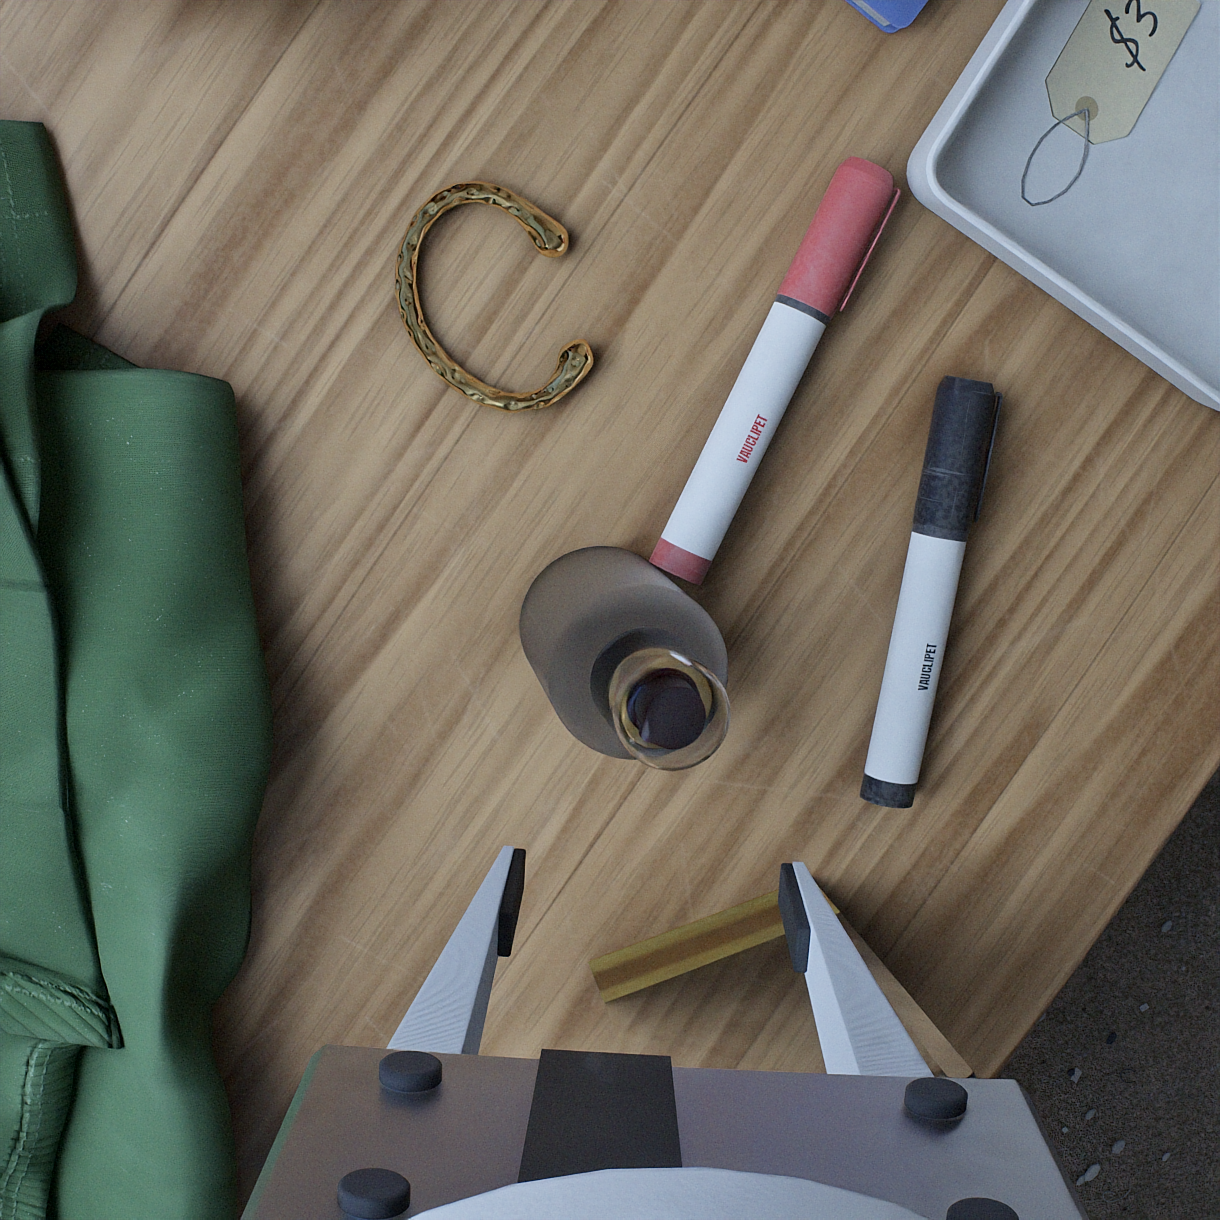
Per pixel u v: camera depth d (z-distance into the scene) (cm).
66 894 46.2
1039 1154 14.8
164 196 47.0
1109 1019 143.5
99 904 46.7
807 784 53.3
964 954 55.3
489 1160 14.3
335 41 47.0
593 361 49.1
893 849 54.2
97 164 46.6
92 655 44.6
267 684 47.3
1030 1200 13.9
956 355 51.6
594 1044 53.8
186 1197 47.6
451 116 47.9
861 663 52.9
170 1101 46.4
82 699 44.5
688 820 52.9
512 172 48.5
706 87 48.9
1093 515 53.2
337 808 51.1
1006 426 52.2
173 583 45.3
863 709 53.2
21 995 46.4
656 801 52.6
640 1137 13.9
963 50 49.9
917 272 50.9
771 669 52.4
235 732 46.0
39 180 45.6
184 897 46.0
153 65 46.3
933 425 50.8
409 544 50.0
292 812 50.9
